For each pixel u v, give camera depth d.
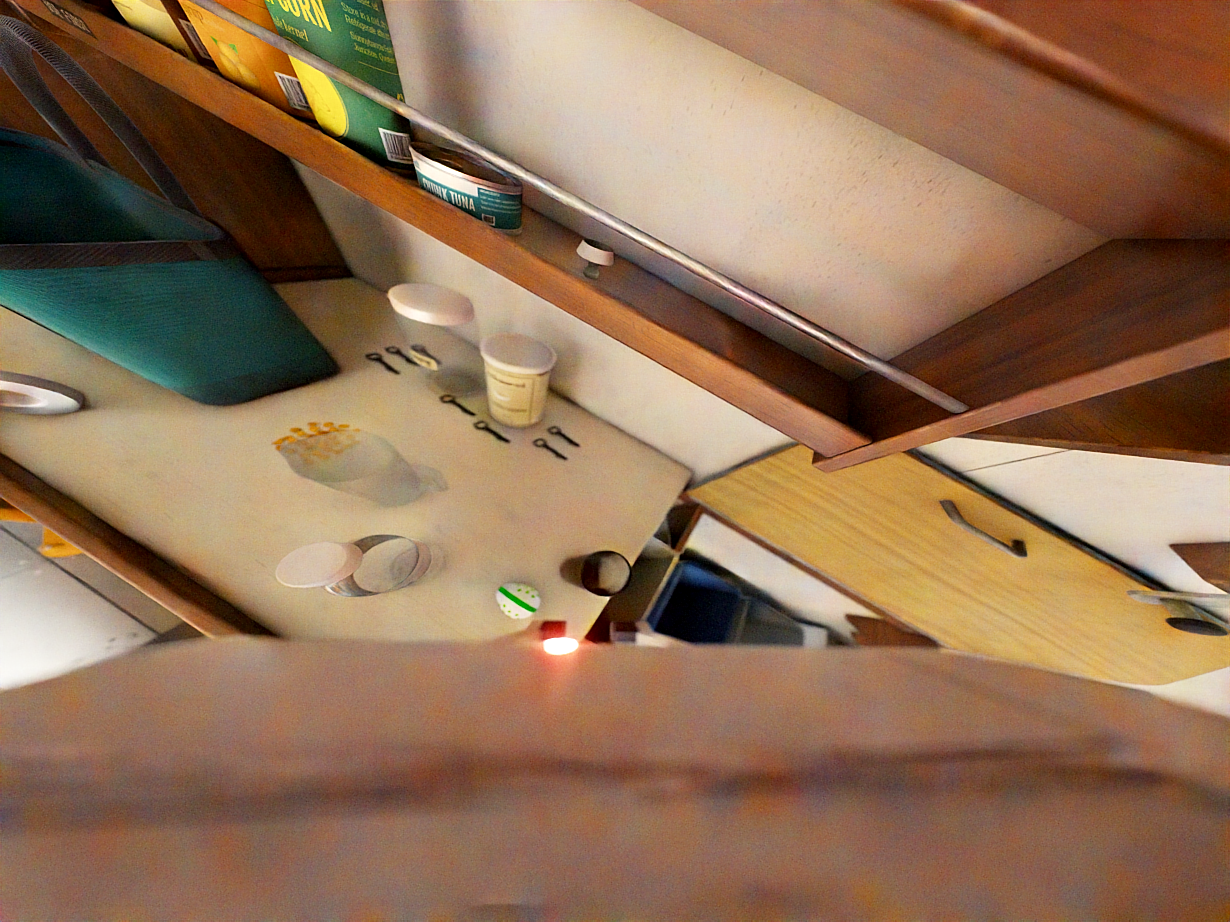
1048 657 0.448
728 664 0.054
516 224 0.243
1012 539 0.320
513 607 0.295
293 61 0.189
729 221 0.244
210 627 0.234
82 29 0.232
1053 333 0.144
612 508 0.453
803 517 0.470
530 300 0.423
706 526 0.736
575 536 0.405
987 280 0.202
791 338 0.293
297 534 0.306
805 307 0.266
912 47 0.100
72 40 0.282
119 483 0.286
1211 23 0.065
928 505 0.338
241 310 0.303
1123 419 0.176
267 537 0.297
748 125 0.199
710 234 0.258
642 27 0.189
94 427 0.307
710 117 0.205
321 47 0.179
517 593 0.306
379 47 0.189
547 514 0.412
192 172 0.382
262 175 0.424
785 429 0.207
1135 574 0.295
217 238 0.263
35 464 0.275
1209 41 0.066
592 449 0.517
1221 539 0.252
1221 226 0.109
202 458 0.321
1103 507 0.276
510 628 0.315
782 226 0.231
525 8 0.207
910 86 0.122
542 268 0.200
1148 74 0.071
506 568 0.351
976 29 0.077
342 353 0.471
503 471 0.432
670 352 0.203
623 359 0.425
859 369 0.285
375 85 0.199
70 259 0.214
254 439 0.350
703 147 0.218
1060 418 0.205
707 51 0.184
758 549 0.696
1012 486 0.301
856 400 0.249
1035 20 0.073
